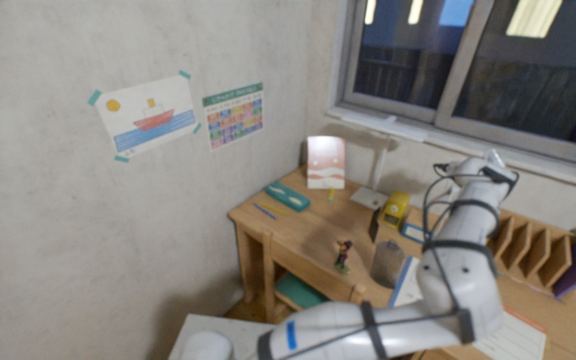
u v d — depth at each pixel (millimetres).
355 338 370
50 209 701
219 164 1106
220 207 1208
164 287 1123
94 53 652
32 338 787
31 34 559
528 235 934
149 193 907
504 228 1028
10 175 616
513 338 778
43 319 791
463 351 749
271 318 1313
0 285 679
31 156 632
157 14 726
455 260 355
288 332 398
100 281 887
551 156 949
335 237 1097
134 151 814
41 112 617
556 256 927
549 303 876
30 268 716
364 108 1327
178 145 925
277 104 1248
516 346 760
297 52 1222
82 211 764
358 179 1420
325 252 1031
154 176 898
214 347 454
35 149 633
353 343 368
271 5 1010
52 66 602
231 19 903
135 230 918
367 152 1318
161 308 1155
